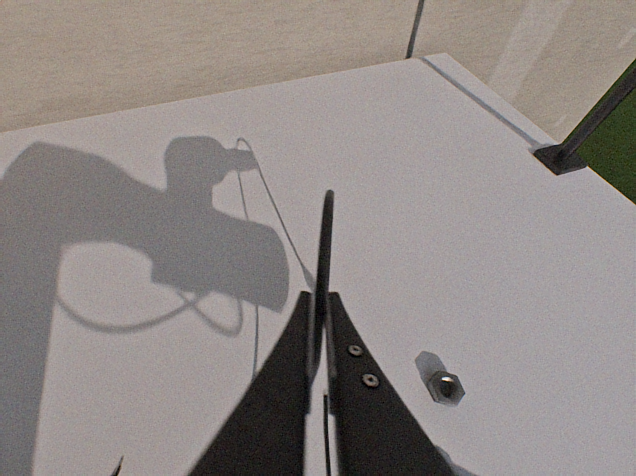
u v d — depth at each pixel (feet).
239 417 0.170
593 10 2.617
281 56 2.203
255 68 2.222
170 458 0.902
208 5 1.833
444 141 1.746
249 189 1.553
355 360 0.216
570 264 1.257
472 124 1.835
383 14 2.159
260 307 1.176
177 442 0.925
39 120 2.104
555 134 4.042
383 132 1.808
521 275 1.232
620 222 1.378
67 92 2.009
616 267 1.244
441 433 0.924
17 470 0.894
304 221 1.422
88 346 1.102
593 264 1.254
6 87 1.891
